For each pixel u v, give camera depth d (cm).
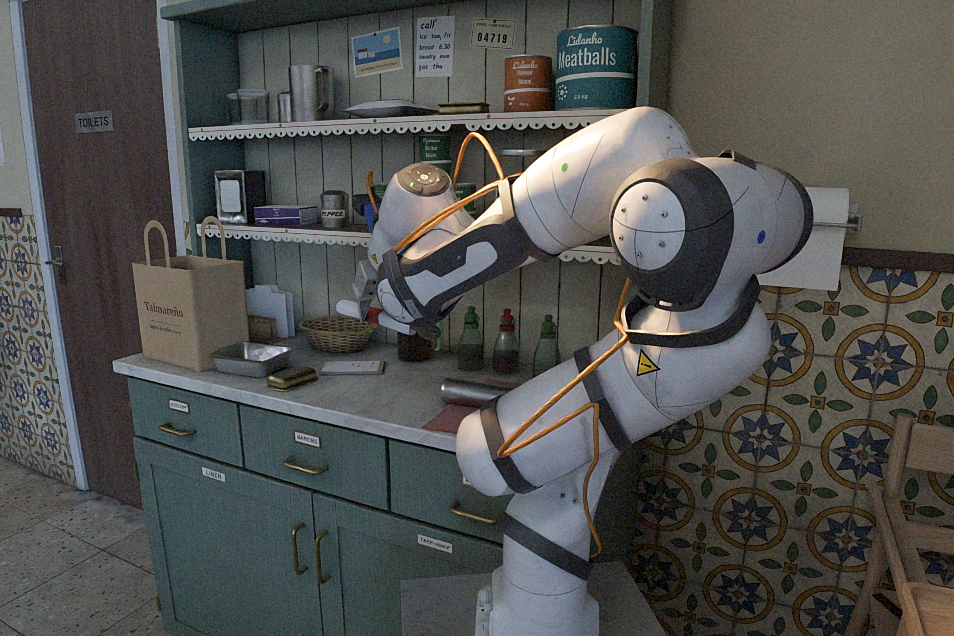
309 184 164.8
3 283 251.4
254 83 166.0
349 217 161.2
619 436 59.4
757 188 47.3
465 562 112.6
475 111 125.0
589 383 58.4
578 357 61.4
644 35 103.0
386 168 153.2
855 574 126.2
